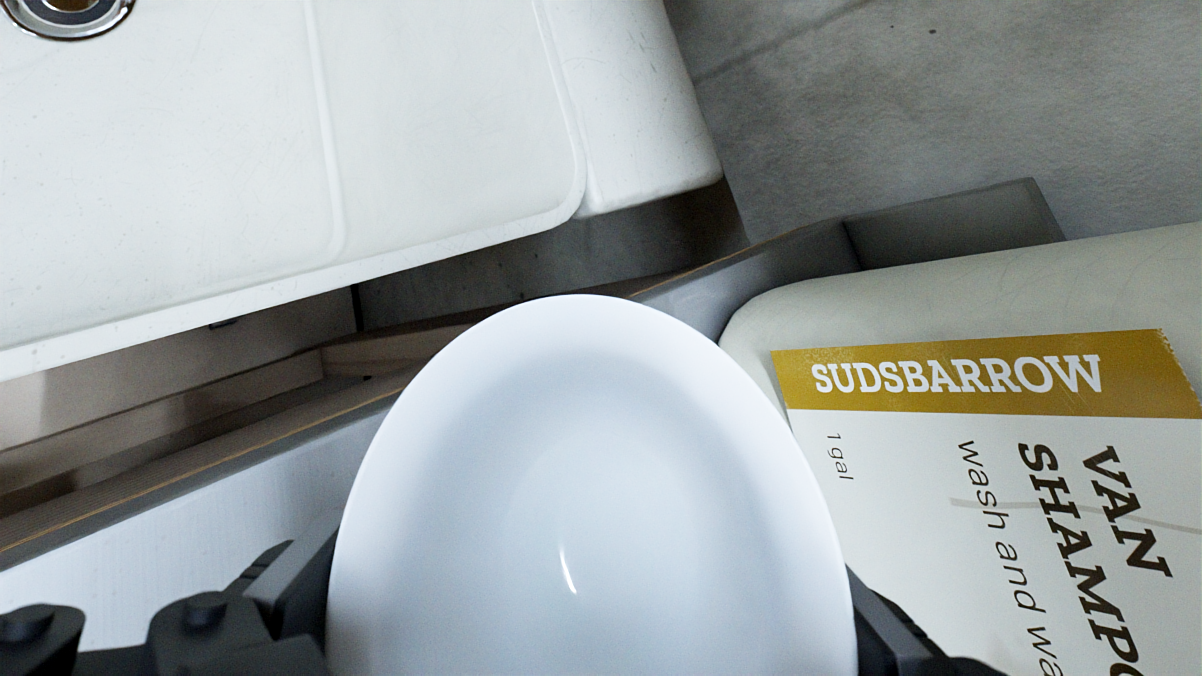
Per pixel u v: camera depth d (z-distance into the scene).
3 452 0.654
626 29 0.402
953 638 0.183
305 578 0.091
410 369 0.363
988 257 0.239
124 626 0.148
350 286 1.038
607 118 0.359
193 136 0.513
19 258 0.423
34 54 0.477
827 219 0.394
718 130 0.481
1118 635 0.155
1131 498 0.156
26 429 0.764
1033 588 0.169
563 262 0.625
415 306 0.878
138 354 0.852
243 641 0.074
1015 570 0.173
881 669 0.083
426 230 0.428
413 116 0.465
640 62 0.396
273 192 0.529
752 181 0.457
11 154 0.444
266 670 0.061
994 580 0.176
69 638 0.073
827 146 0.413
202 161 0.509
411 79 0.469
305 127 0.567
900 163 0.377
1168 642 0.148
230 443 0.291
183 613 0.078
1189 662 0.145
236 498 0.169
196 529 0.162
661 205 0.525
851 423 0.212
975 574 0.180
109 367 0.830
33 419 0.771
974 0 0.348
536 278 0.659
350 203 0.541
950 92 0.356
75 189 0.455
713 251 0.483
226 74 0.548
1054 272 0.198
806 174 0.424
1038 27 0.325
